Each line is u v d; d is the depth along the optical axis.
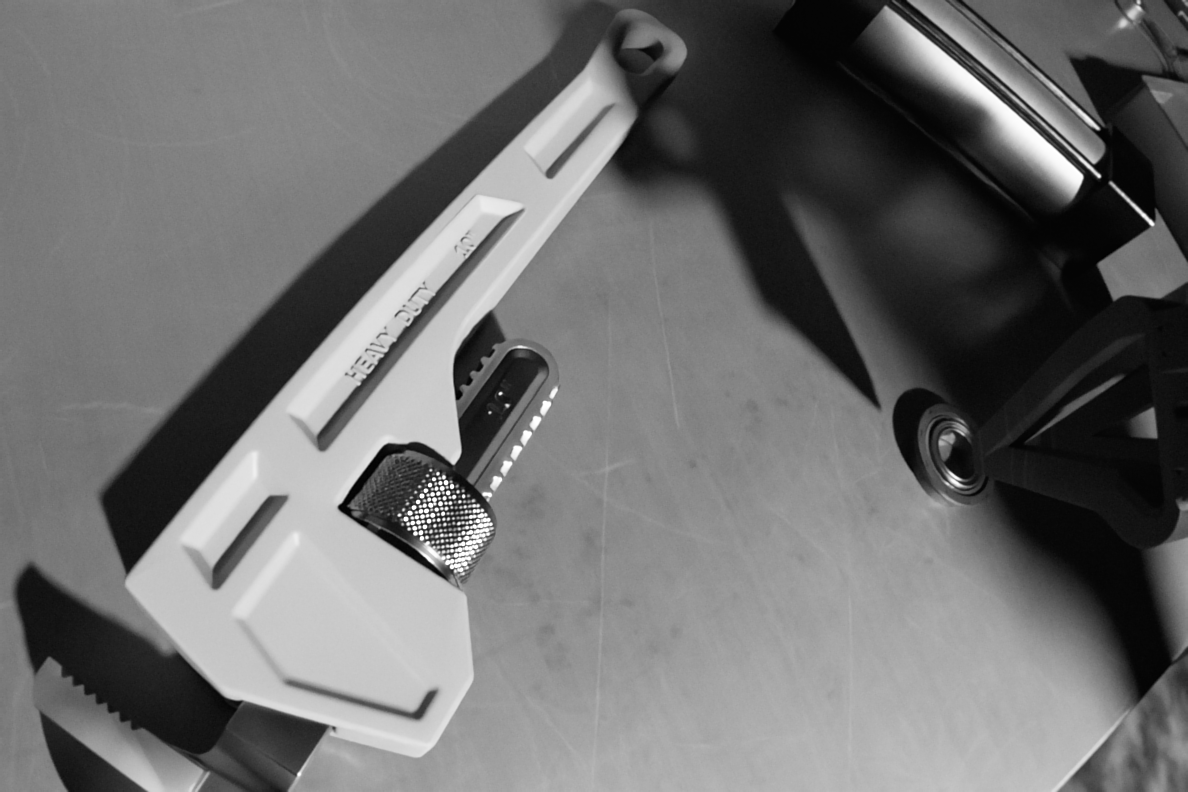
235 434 0.183
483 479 0.180
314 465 0.166
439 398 0.182
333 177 0.221
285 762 0.141
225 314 0.193
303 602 0.154
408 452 0.172
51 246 0.181
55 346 0.173
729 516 0.226
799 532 0.233
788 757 0.203
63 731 0.131
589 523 0.209
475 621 0.188
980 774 0.224
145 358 0.181
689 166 0.277
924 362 0.285
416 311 0.195
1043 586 0.265
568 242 0.243
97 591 0.157
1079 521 0.286
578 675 0.192
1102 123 0.443
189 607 0.145
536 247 0.224
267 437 0.166
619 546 0.210
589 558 0.205
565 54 0.277
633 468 0.221
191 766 0.133
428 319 0.192
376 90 0.239
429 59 0.252
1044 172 0.323
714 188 0.278
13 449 0.161
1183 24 0.632
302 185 0.216
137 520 0.167
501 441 0.186
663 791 0.187
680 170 0.275
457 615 0.161
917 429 0.260
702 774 0.193
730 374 0.247
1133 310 0.167
